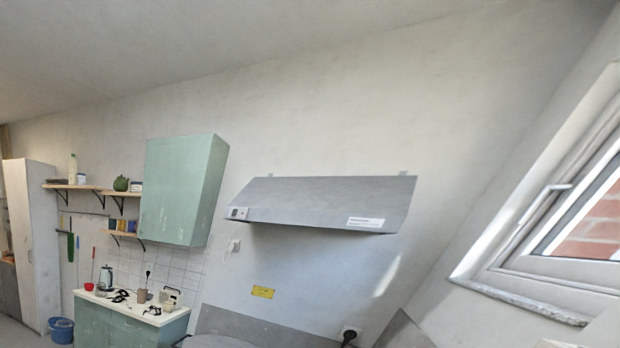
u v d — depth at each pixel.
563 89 0.867
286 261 1.598
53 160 2.611
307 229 1.480
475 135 1.037
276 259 1.630
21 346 3.012
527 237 0.844
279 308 1.711
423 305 1.132
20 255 2.934
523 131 0.970
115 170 2.178
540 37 0.895
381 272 1.342
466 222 1.103
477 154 1.049
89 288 2.256
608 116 0.713
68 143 2.412
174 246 2.052
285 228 1.546
